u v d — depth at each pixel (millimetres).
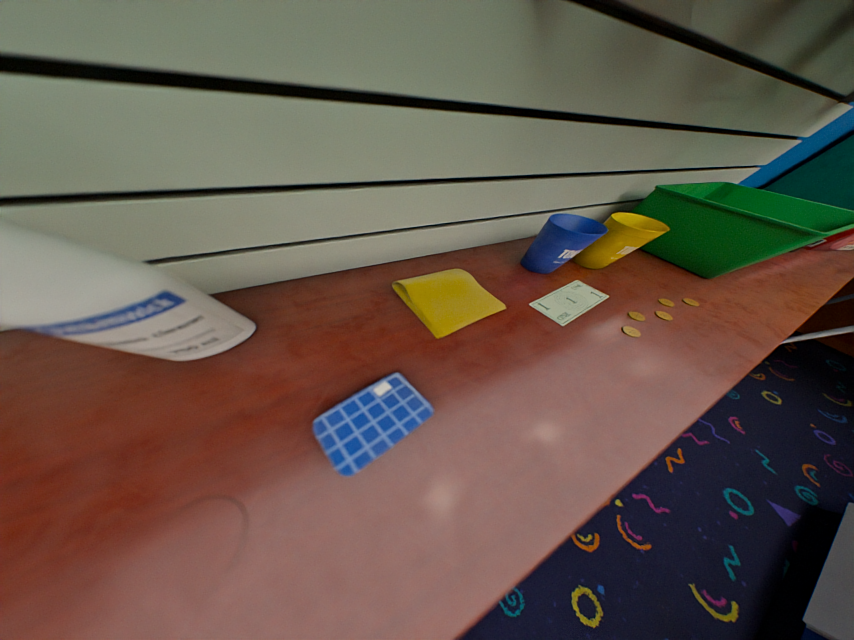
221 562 128
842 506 841
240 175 179
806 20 253
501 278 355
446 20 147
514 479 168
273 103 150
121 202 166
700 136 379
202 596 119
